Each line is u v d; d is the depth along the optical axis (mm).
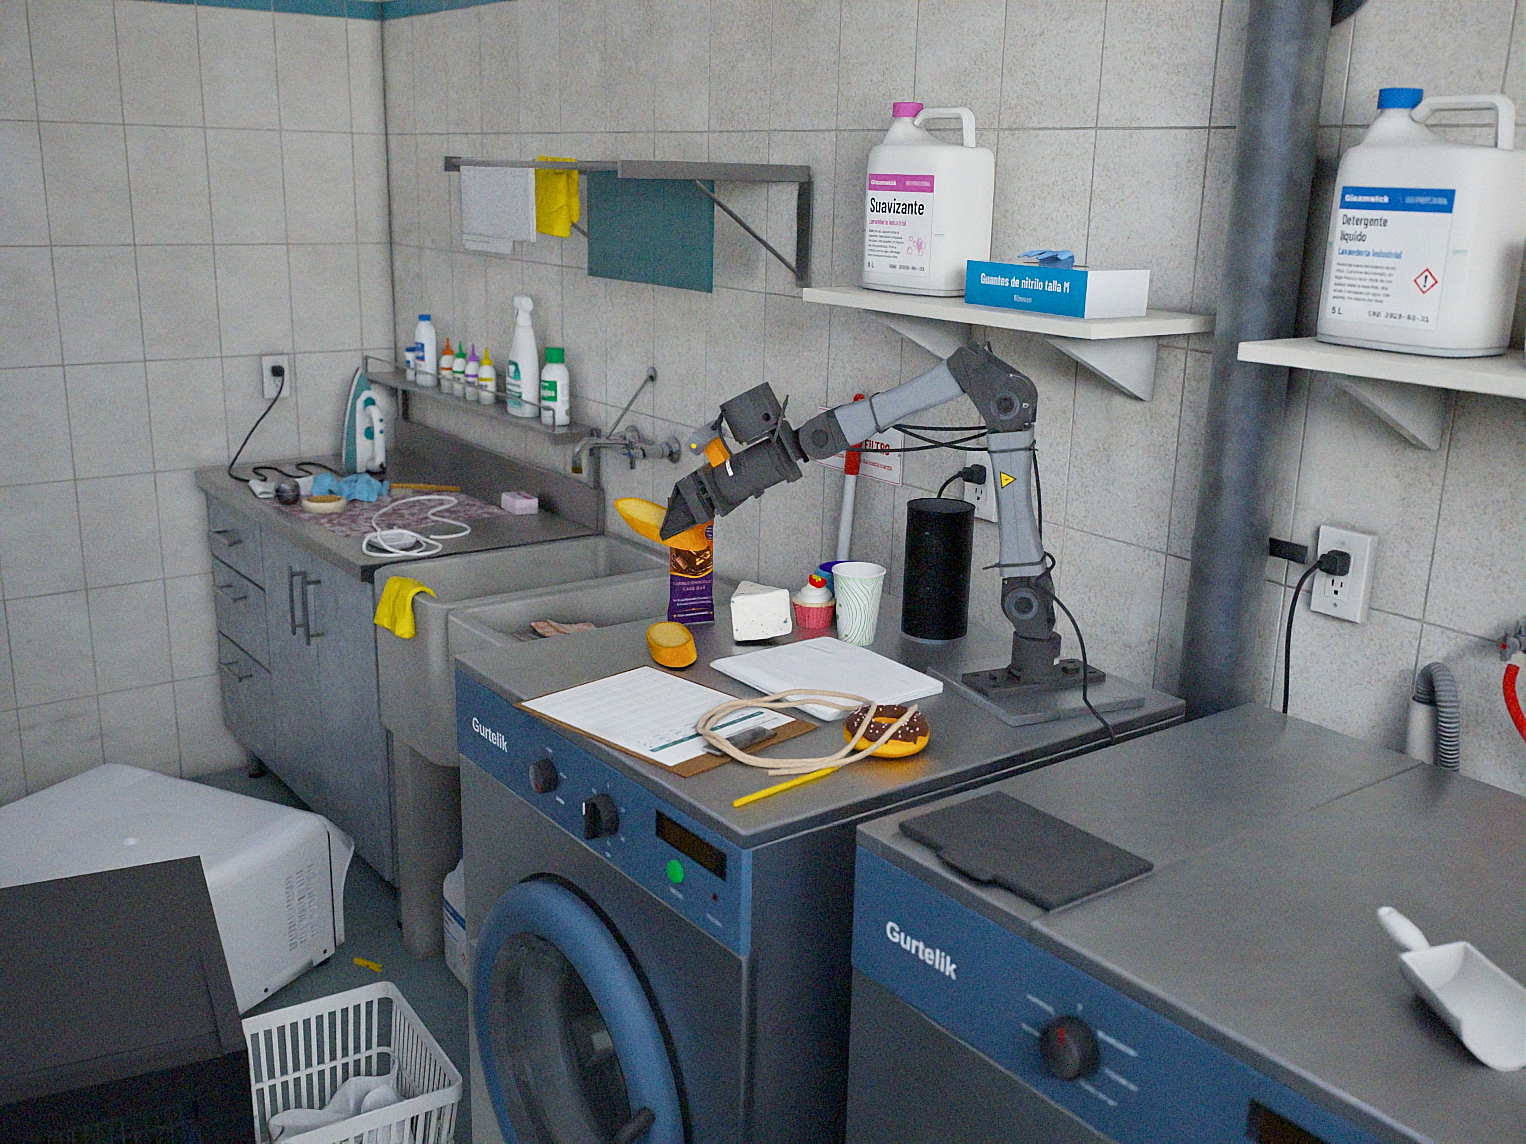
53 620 3906
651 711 1861
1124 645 2249
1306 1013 1229
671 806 1649
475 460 3929
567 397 3435
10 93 3568
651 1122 1706
